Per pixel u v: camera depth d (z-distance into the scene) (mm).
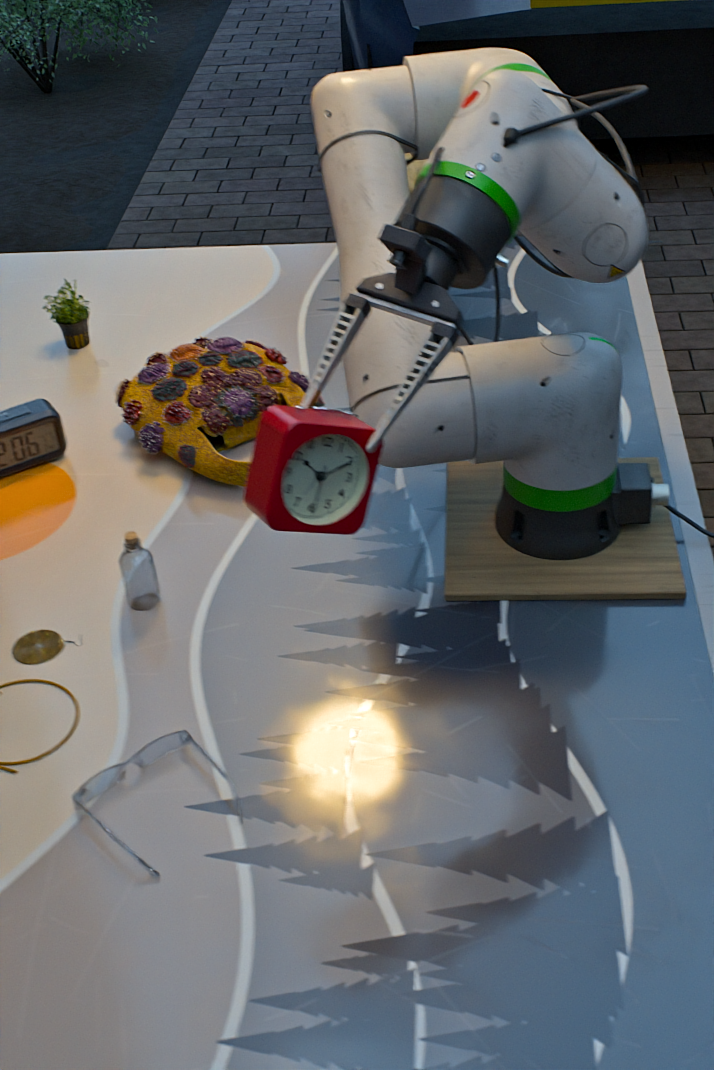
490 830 1266
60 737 1403
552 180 1215
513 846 1248
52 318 2047
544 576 1548
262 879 1236
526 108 1191
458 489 1700
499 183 1174
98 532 1696
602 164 1244
